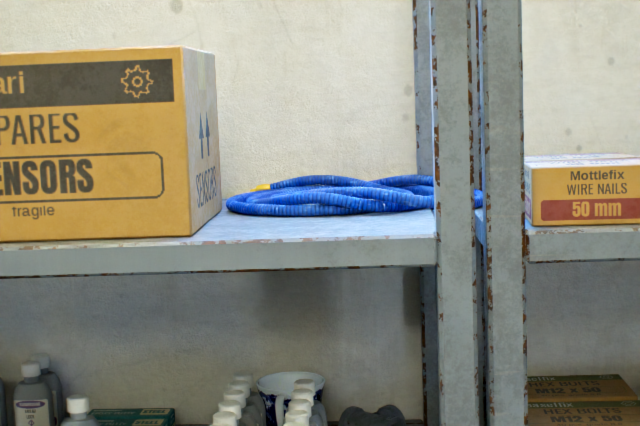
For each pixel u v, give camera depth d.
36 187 0.987
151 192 0.983
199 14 1.339
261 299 1.379
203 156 1.073
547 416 1.137
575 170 0.956
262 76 1.345
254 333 1.385
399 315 1.372
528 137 1.337
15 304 1.397
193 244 0.953
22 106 0.979
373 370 1.383
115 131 0.978
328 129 1.348
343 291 1.372
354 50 1.335
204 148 1.082
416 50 1.283
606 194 0.956
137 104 0.974
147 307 1.388
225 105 1.351
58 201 0.988
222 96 1.350
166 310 1.387
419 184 1.291
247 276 1.376
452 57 0.921
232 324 1.385
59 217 0.990
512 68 0.920
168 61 0.968
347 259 0.947
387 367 1.381
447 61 0.922
